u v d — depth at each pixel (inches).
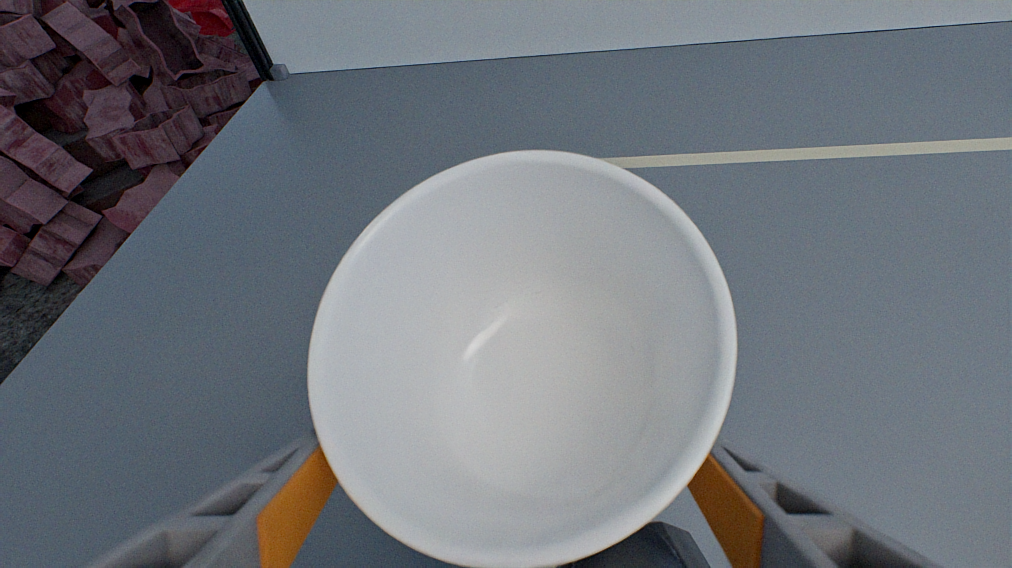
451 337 5.88
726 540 3.41
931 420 12.45
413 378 5.27
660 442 3.94
